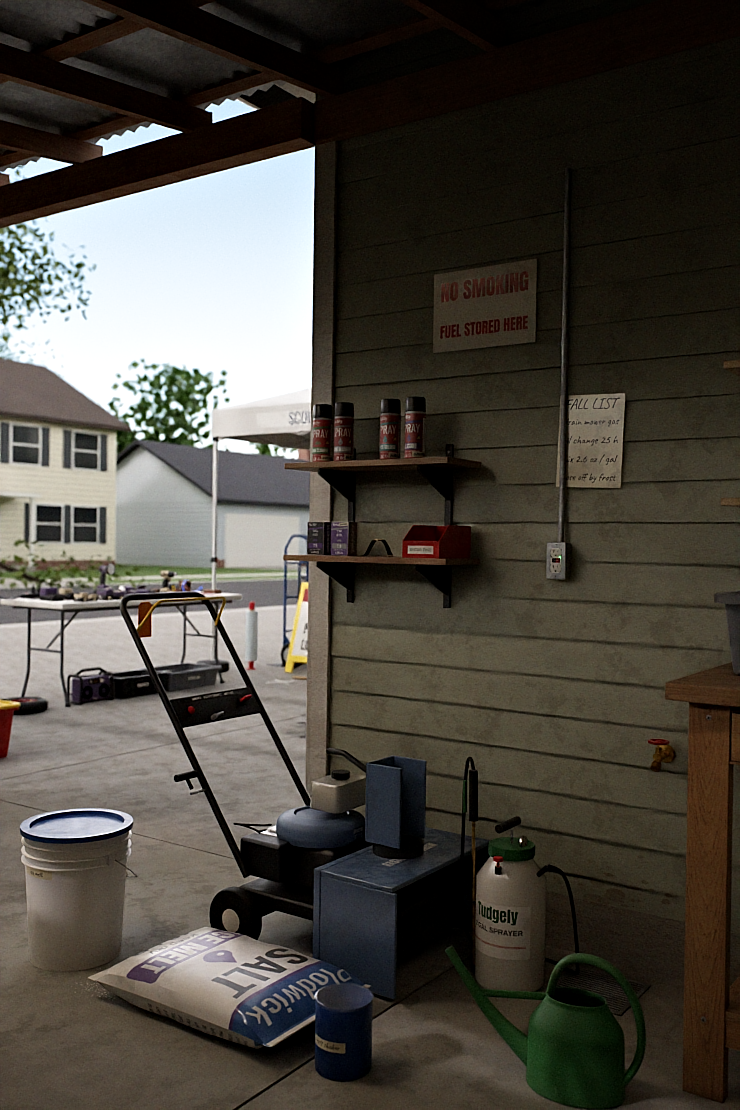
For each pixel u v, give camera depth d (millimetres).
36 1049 2395
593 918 2977
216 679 8730
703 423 2799
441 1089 2246
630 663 2919
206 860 3815
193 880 3590
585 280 2991
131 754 5658
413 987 2756
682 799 2833
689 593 2821
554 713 3046
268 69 3173
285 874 3004
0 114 3807
